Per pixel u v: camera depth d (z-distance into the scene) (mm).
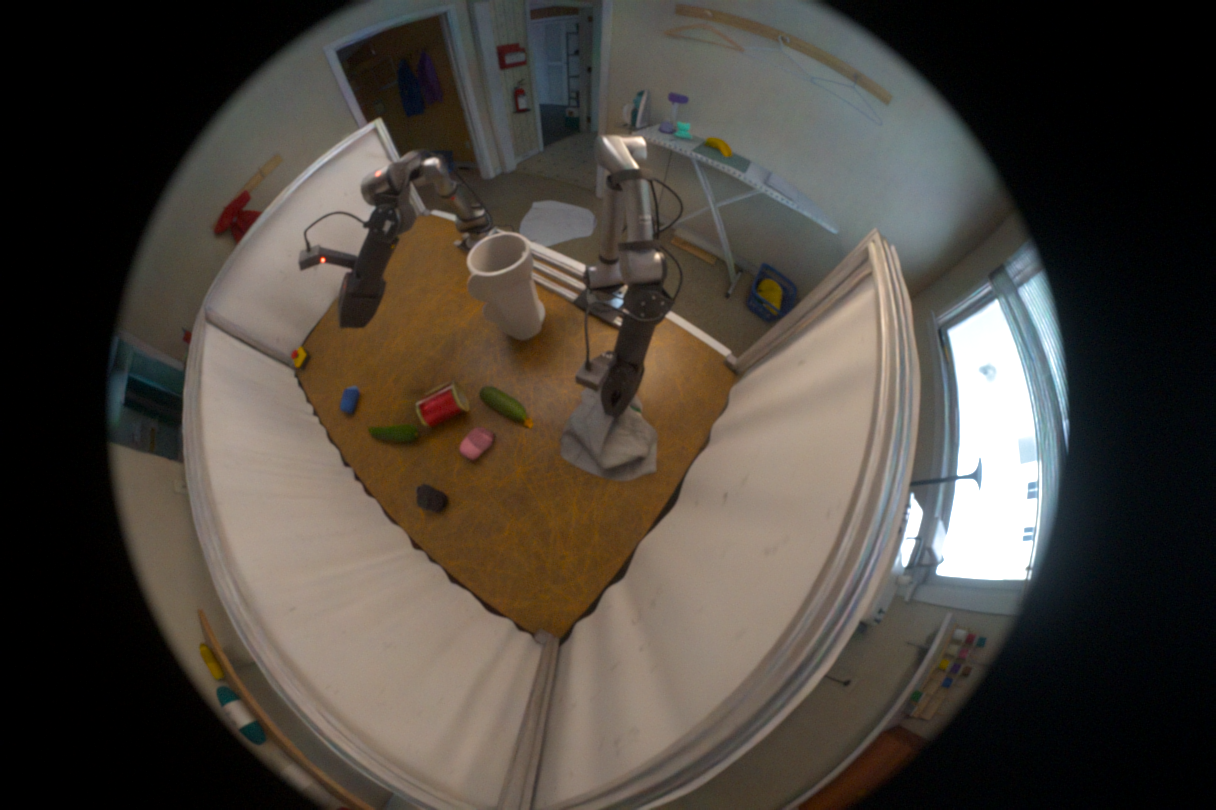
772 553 227
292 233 451
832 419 253
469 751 147
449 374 730
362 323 427
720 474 484
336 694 108
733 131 848
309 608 199
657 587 400
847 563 103
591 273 625
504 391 718
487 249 510
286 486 357
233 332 387
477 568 606
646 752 113
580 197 1935
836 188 734
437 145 1920
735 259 1731
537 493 656
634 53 572
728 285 1705
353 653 197
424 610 417
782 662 95
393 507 636
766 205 1179
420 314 783
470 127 1411
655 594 390
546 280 782
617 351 519
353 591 313
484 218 714
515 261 573
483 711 247
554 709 296
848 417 223
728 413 653
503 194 1970
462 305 787
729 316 1637
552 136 2367
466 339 756
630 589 514
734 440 537
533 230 1808
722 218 1492
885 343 153
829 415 264
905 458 109
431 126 1613
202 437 160
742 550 280
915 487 538
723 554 311
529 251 474
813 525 195
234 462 233
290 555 240
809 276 1386
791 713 369
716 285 1700
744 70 420
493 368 733
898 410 118
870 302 231
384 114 1392
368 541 465
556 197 1937
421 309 788
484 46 604
